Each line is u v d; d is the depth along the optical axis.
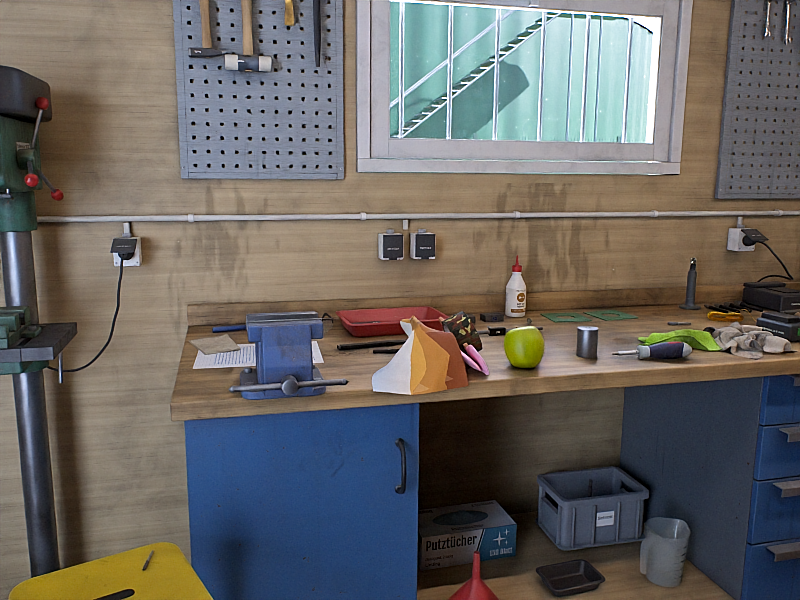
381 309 2.059
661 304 2.363
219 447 1.430
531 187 2.208
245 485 1.458
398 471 1.538
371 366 1.598
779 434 1.783
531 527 2.261
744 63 2.299
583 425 2.405
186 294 2.004
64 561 2.049
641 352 1.665
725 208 2.396
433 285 2.183
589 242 2.291
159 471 2.072
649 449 2.252
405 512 1.560
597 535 2.137
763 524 1.821
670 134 2.296
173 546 1.258
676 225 2.360
